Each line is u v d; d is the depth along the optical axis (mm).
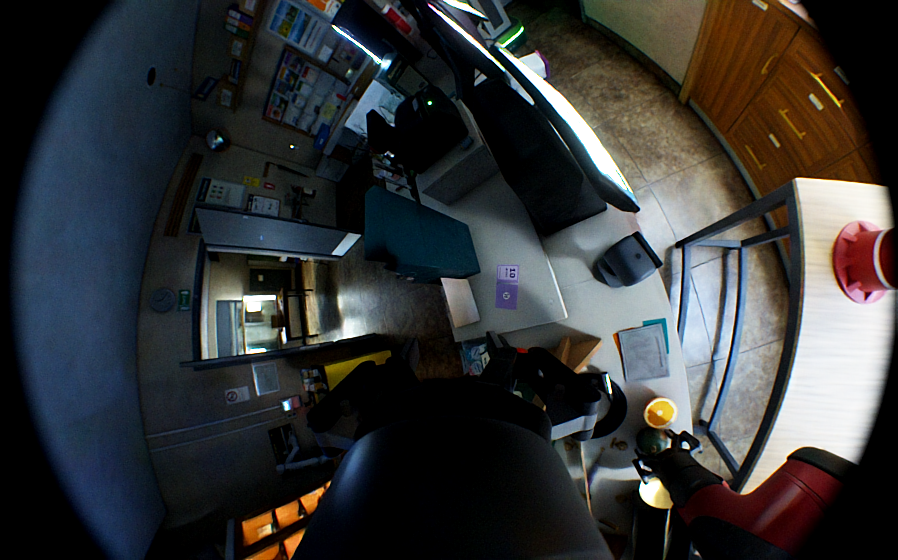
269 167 2846
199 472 1009
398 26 765
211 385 1516
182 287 1526
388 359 126
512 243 521
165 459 797
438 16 294
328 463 2197
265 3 853
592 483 366
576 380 81
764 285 517
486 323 566
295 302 6045
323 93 2275
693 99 616
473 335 592
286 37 1337
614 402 367
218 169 2087
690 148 750
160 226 1365
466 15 417
